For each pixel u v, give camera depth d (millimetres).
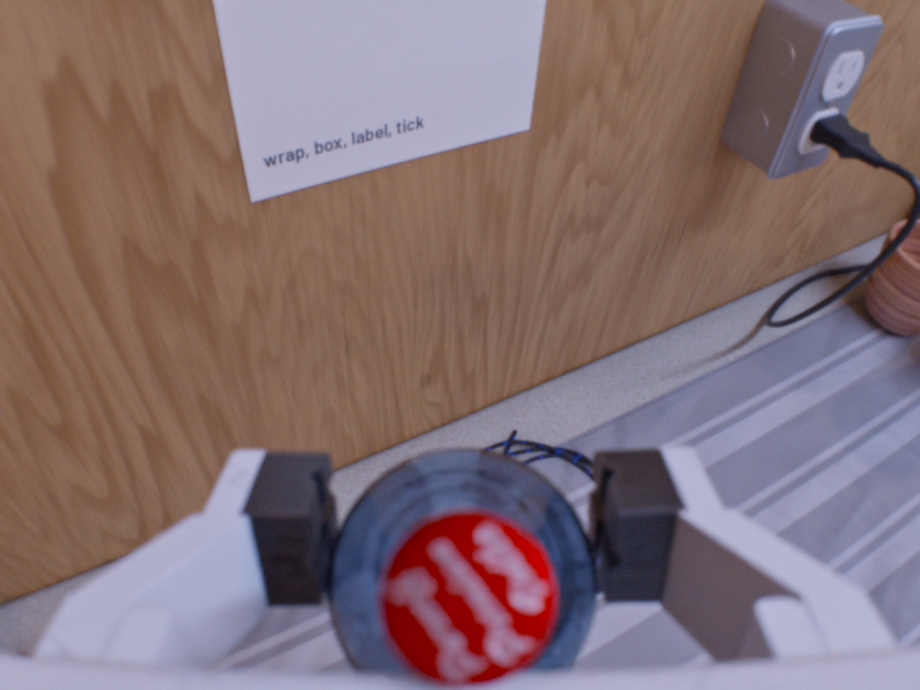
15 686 54
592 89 355
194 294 318
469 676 53
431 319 421
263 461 99
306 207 317
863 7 421
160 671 57
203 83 252
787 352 575
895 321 573
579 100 356
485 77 315
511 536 56
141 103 245
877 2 424
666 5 339
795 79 372
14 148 231
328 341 388
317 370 400
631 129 392
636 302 534
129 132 250
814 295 628
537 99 342
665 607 95
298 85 272
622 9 327
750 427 518
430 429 509
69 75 225
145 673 57
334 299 368
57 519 373
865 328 600
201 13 234
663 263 514
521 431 508
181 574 79
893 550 449
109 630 69
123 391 336
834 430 519
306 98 278
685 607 91
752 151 419
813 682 54
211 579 84
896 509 472
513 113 339
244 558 89
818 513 468
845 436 516
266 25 248
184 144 265
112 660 65
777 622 69
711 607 86
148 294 305
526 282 443
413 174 336
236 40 246
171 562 79
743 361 565
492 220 387
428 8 276
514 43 310
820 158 425
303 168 301
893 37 462
